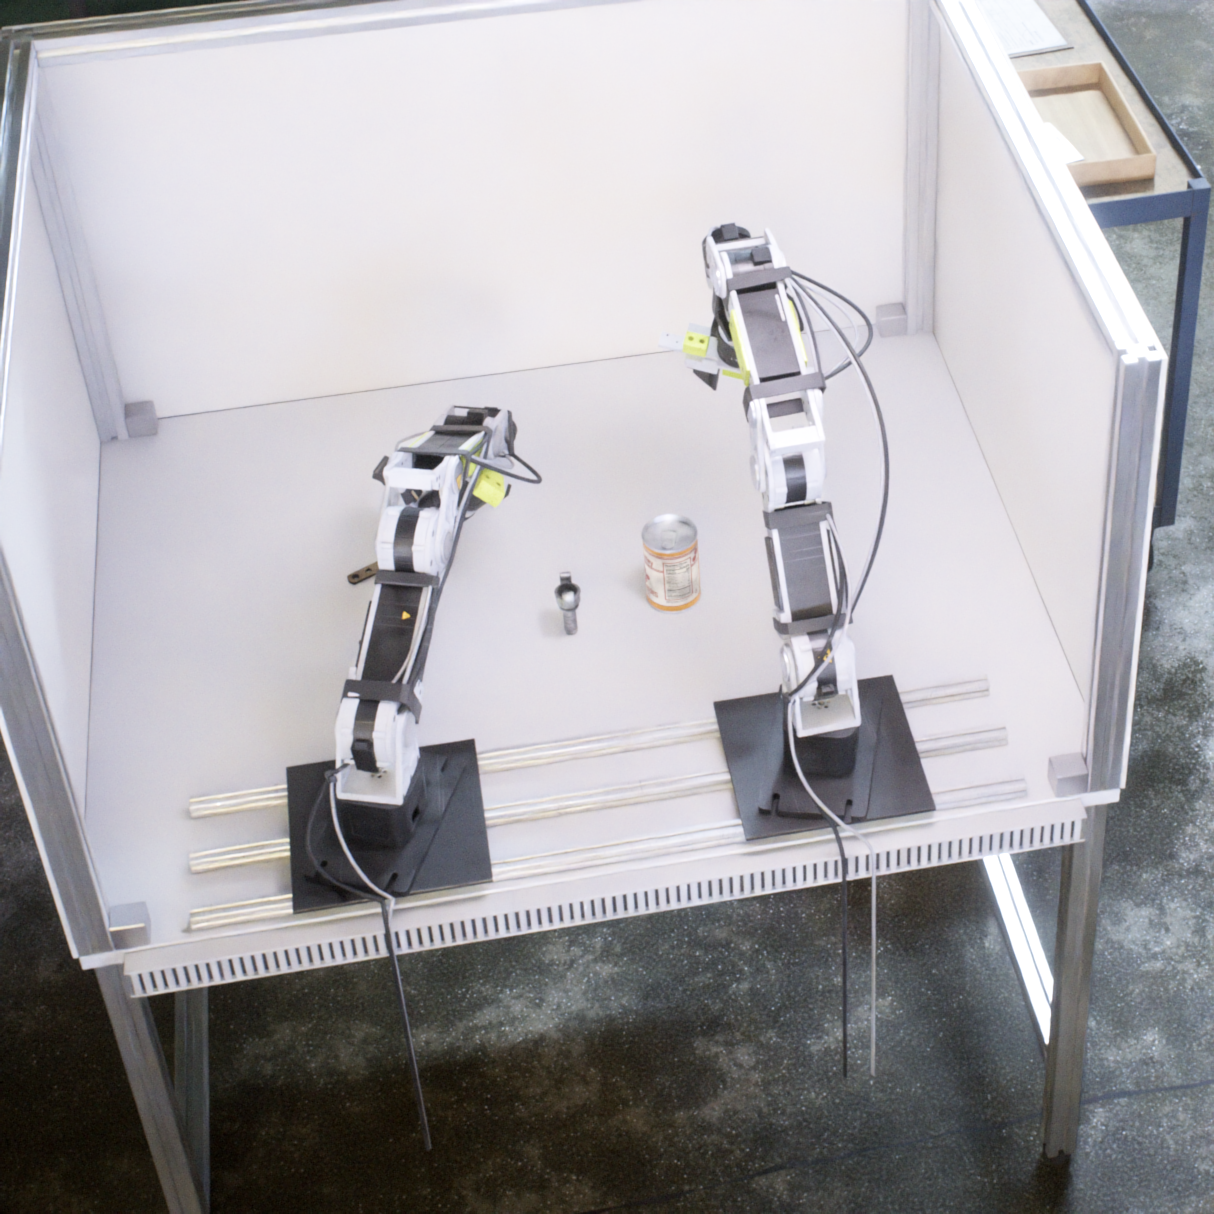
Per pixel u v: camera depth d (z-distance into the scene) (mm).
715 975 3649
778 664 3073
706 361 3024
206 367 3451
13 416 2782
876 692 2980
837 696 2870
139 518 3317
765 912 3742
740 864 2820
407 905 2779
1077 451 2881
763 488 2800
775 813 2842
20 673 2454
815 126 3402
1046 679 3044
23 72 2988
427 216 3368
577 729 2990
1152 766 3966
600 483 3358
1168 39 5809
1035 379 3037
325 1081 3511
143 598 3191
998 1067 3510
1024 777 2889
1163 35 5825
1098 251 2646
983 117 3121
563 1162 3398
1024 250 3003
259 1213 3343
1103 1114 3444
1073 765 2880
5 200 2764
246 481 3375
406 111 3260
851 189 3480
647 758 2950
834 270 3562
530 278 3466
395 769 2790
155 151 3224
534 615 3152
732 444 3420
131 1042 2853
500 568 3224
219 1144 3431
